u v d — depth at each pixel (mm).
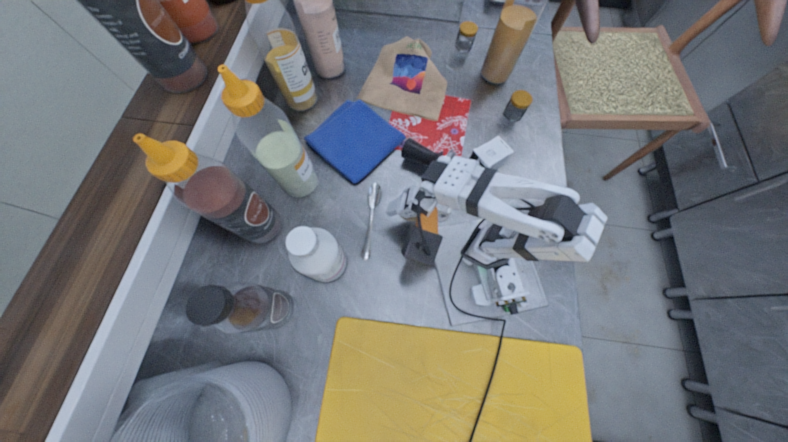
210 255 472
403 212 402
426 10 702
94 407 297
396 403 401
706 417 1119
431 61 607
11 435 268
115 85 1115
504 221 270
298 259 366
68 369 288
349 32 699
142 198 358
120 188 362
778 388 884
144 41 342
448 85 641
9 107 834
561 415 398
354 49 678
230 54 451
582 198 1539
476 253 382
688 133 1280
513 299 425
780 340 893
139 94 418
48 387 282
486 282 450
